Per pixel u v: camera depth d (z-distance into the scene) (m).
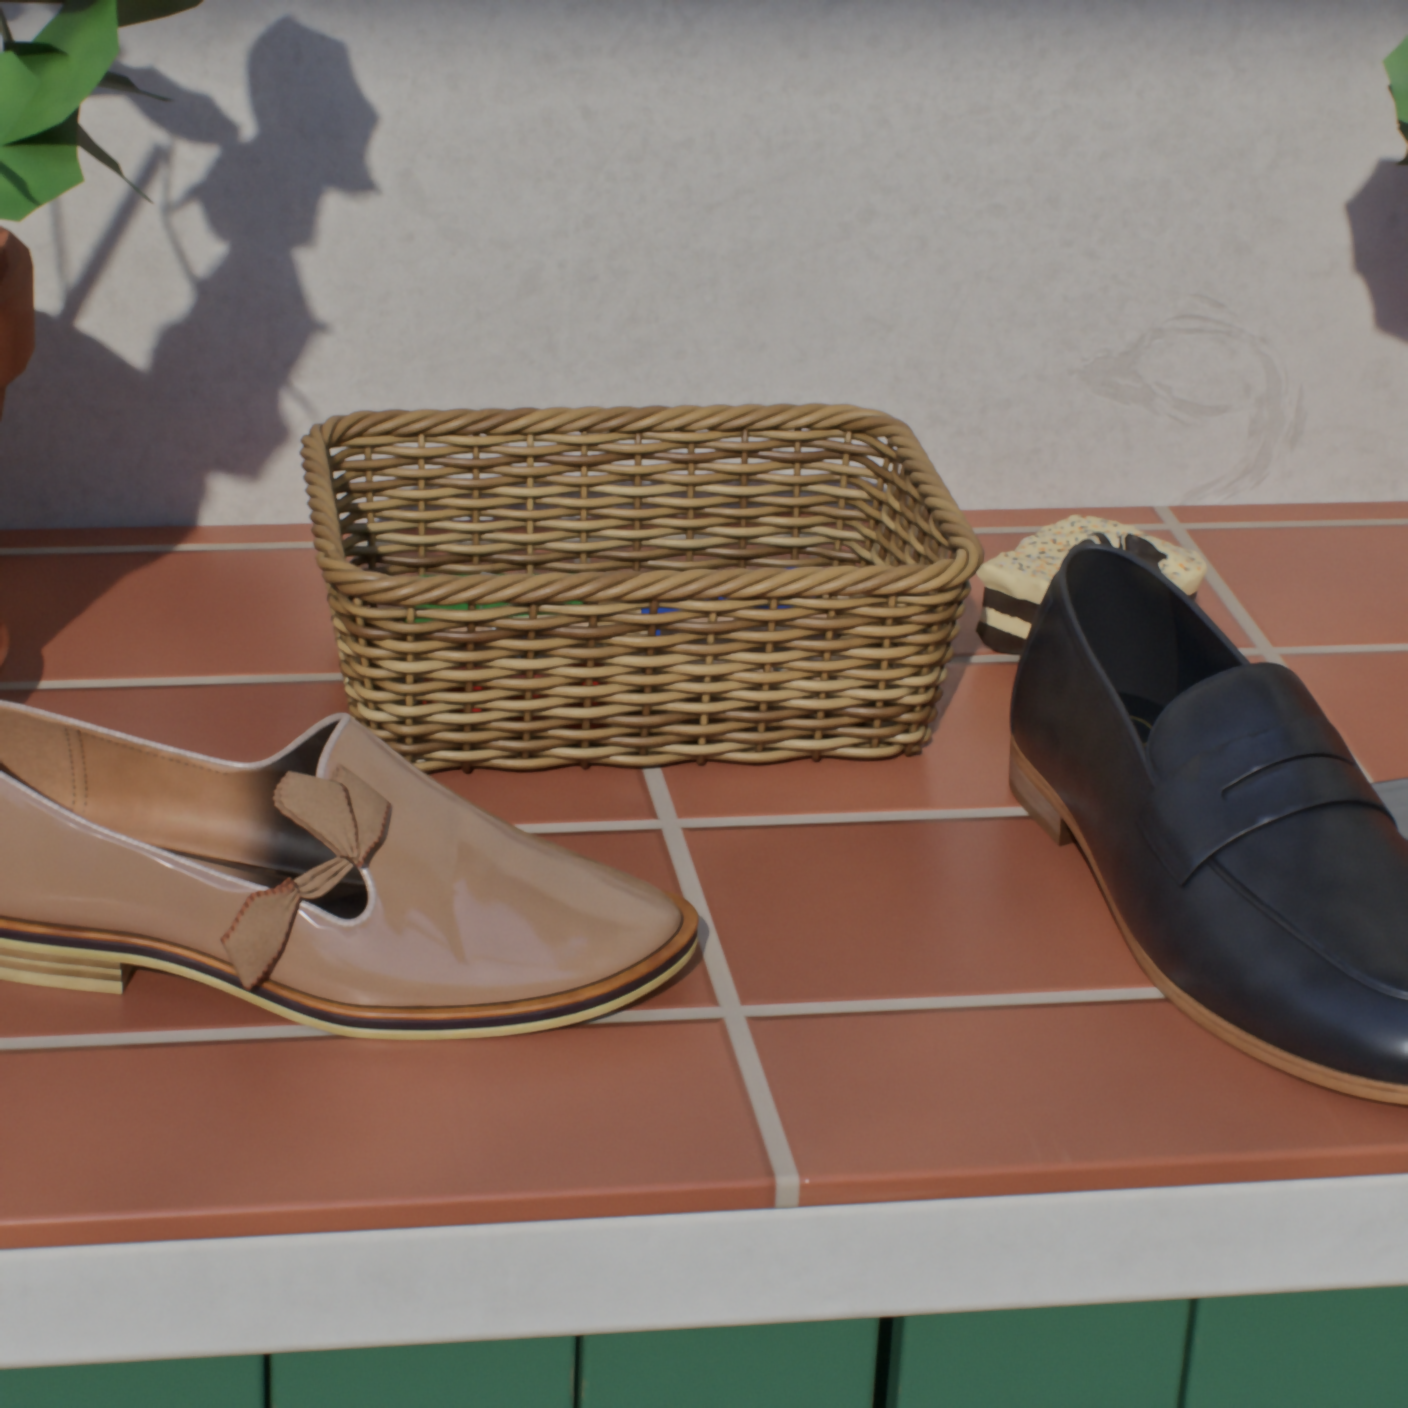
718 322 1.541
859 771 1.340
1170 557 1.439
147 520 1.537
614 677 1.305
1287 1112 1.124
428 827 1.158
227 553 1.509
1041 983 1.195
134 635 1.426
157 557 1.502
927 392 1.572
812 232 1.530
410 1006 1.140
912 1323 1.142
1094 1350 1.159
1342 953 1.140
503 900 1.152
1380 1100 1.124
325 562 1.281
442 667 1.289
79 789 1.209
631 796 1.312
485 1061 1.131
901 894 1.250
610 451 1.445
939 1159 1.090
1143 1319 1.157
